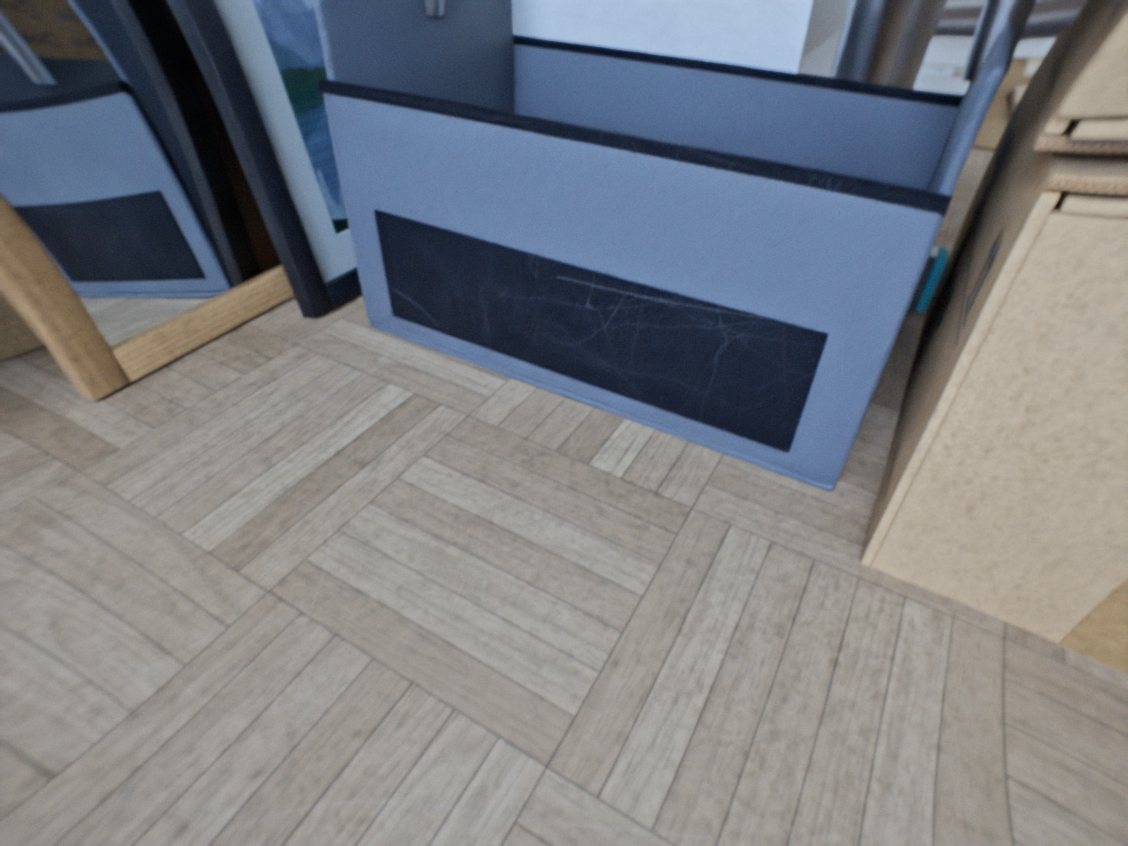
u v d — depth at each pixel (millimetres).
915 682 284
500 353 441
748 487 376
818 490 376
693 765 254
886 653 295
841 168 470
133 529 337
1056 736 270
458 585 316
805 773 253
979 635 304
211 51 402
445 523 347
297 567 322
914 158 443
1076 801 253
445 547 334
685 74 486
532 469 382
